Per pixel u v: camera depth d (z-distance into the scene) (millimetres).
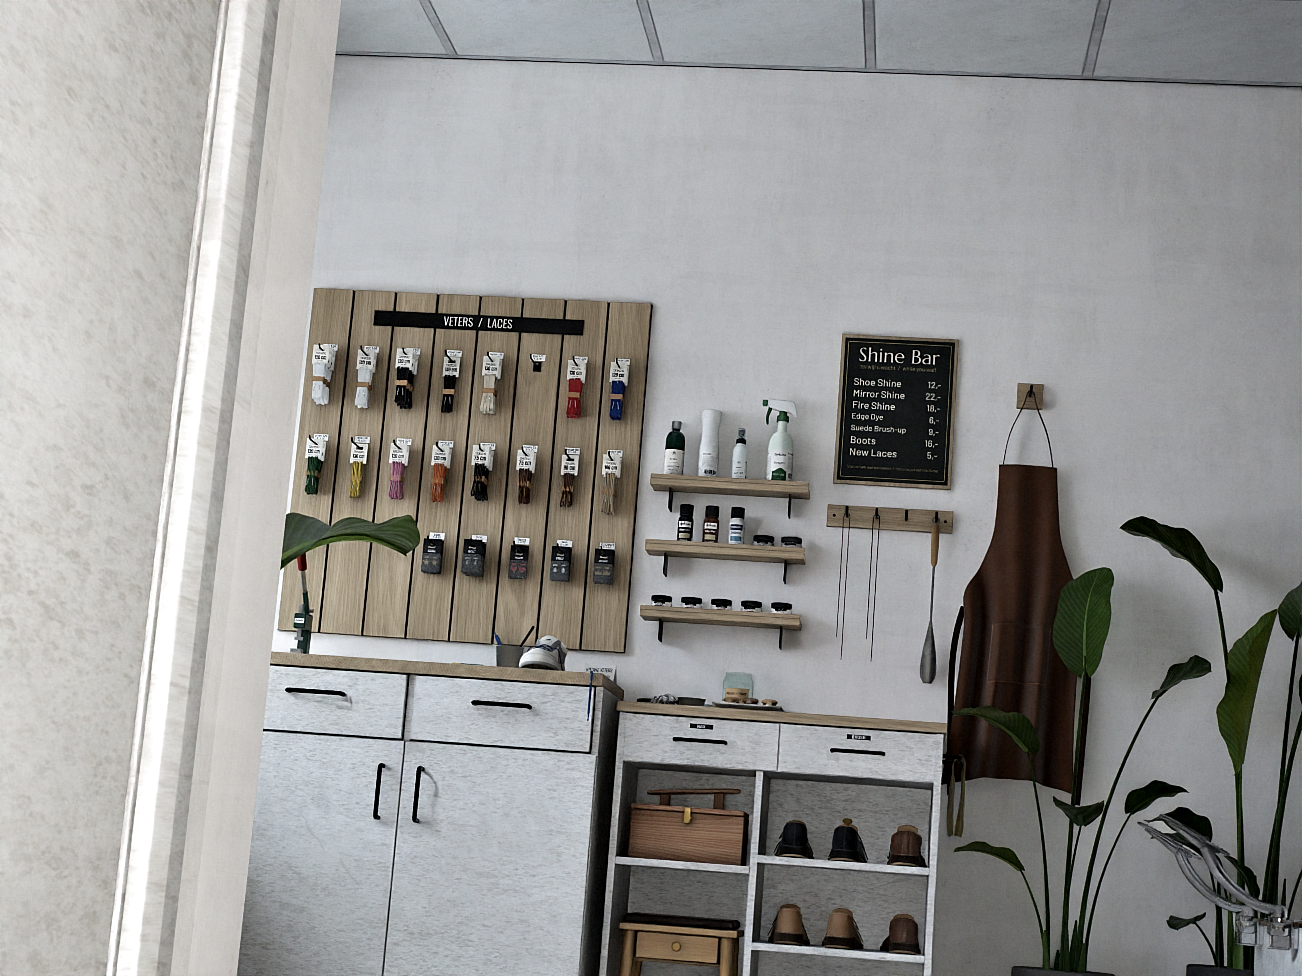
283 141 1404
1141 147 6163
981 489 6035
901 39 6024
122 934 1189
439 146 6387
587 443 6156
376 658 5675
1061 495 6009
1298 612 5636
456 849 5568
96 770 1146
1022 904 5822
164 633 1218
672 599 6071
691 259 6243
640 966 5803
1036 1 5704
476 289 6295
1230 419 5998
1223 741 5844
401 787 5630
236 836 1387
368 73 6452
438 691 5647
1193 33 5830
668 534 6105
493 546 6131
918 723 5565
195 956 1319
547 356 6214
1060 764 5826
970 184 6196
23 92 1007
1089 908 5802
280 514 1444
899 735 5579
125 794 1191
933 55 6119
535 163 6346
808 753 5595
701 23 6021
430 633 6105
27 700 1051
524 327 6234
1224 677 5874
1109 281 6103
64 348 1072
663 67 6358
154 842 1202
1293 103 6140
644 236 6271
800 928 5575
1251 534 5935
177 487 1232
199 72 1244
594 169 6323
